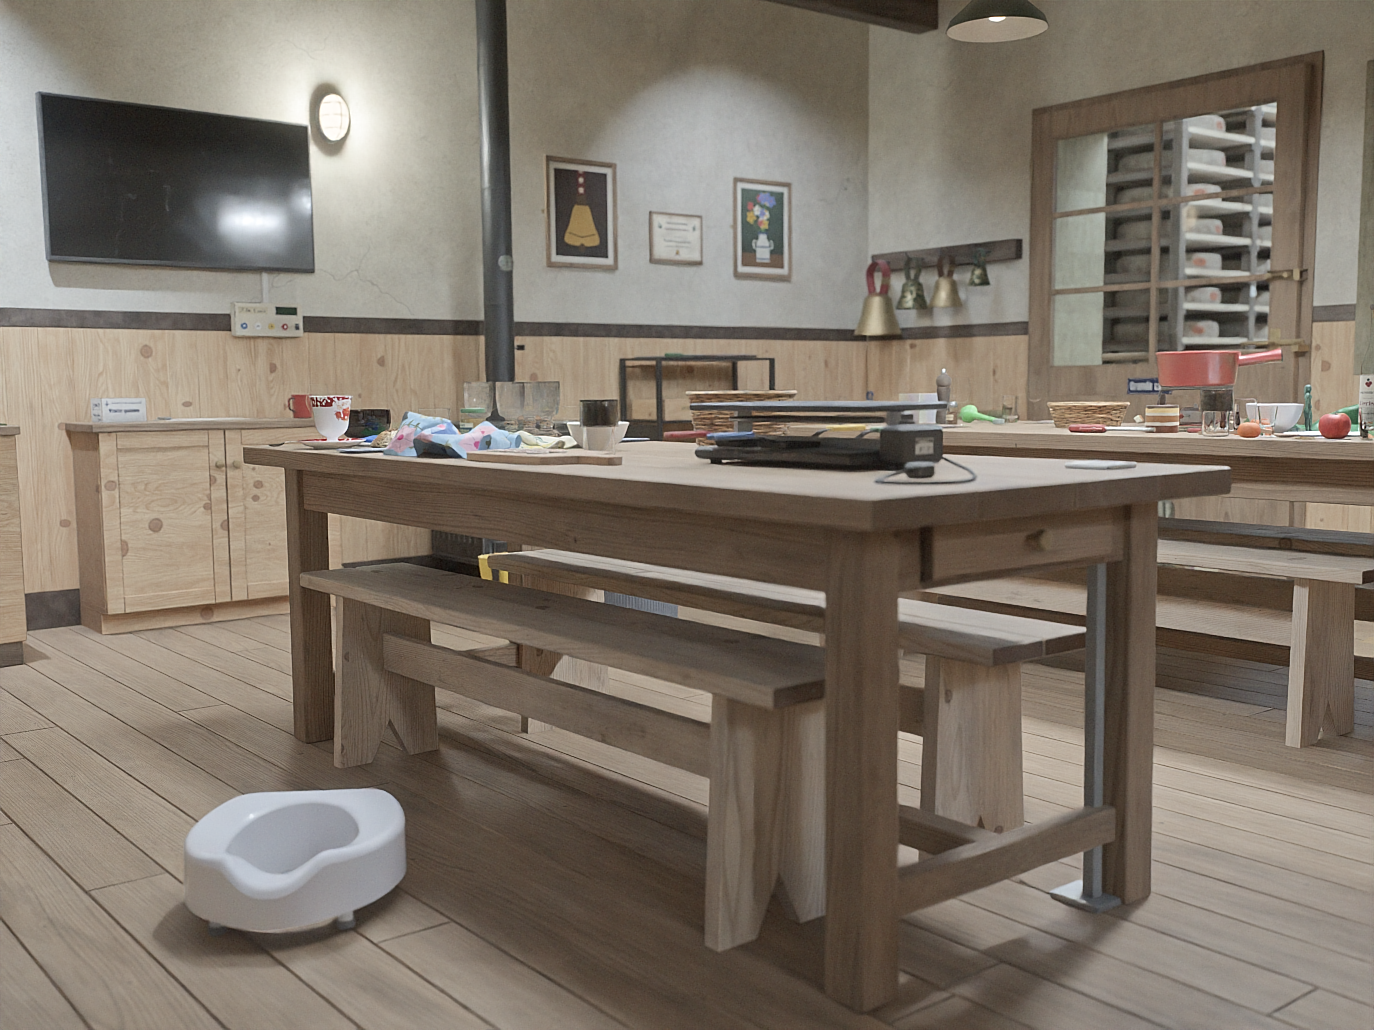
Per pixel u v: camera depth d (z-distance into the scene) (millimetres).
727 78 7042
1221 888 2445
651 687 4076
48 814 2937
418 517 2947
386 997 2040
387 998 2037
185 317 5422
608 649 2353
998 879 2168
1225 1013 1969
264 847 2489
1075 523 2190
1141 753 2359
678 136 6872
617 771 3200
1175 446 3507
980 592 4254
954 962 2140
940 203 7330
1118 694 2341
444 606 2804
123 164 5182
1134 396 6422
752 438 2387
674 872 2540
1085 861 2376
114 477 4966
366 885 2299
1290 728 3375
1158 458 3642
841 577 1932
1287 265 5820
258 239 5518
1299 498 3352
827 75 7475
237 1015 1990
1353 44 5614
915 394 4821
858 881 1948
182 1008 2017
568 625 2569
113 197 5168
